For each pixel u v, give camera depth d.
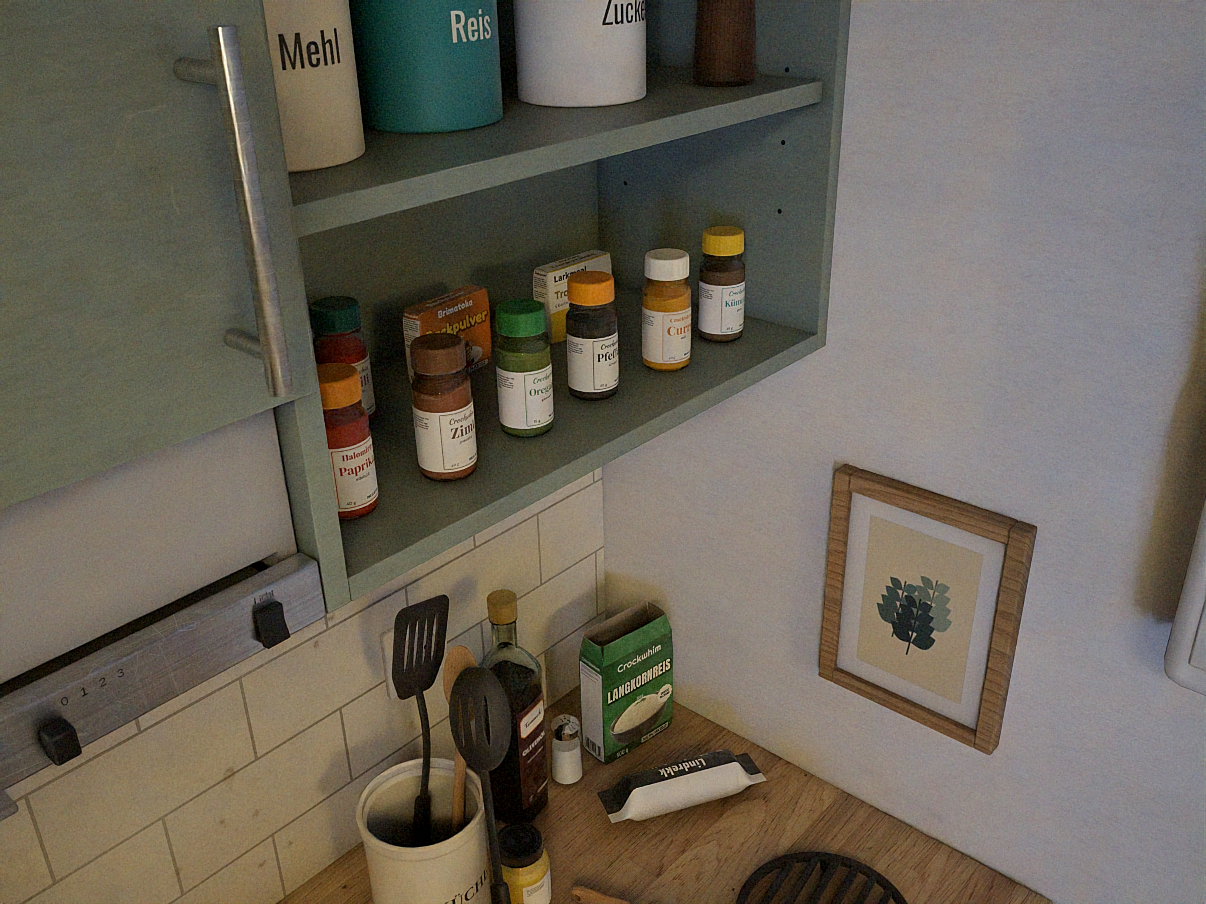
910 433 1.067
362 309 1.001
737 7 0.922
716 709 1.399
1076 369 0.936
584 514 1.377
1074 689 1.045
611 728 1.318
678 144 1.101
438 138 0.770
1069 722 1.062
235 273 0.544
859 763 1.266
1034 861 1.148
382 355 1.034
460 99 0.780
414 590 1.185
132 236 0.500
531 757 1.216
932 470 1.065
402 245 1.015
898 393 1.060
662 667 1.344
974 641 1.084
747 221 1.078
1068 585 1.012
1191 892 1.038
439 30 0.755
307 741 1.130
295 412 0.633
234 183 0.489
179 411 0.543
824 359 1.103
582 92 0.862
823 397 1.120
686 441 1.270
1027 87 0.882
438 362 0.769
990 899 1.150
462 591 1.245
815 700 1.277
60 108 0.461
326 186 0.646
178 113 0.500
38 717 0.563
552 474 0.824
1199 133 0.813
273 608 0.650
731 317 1.039
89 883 0.979
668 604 1.390
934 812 1.216
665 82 0.979
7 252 0.461
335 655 1.125
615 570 1.436
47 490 0.504
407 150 0.735
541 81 0.868
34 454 0.494
